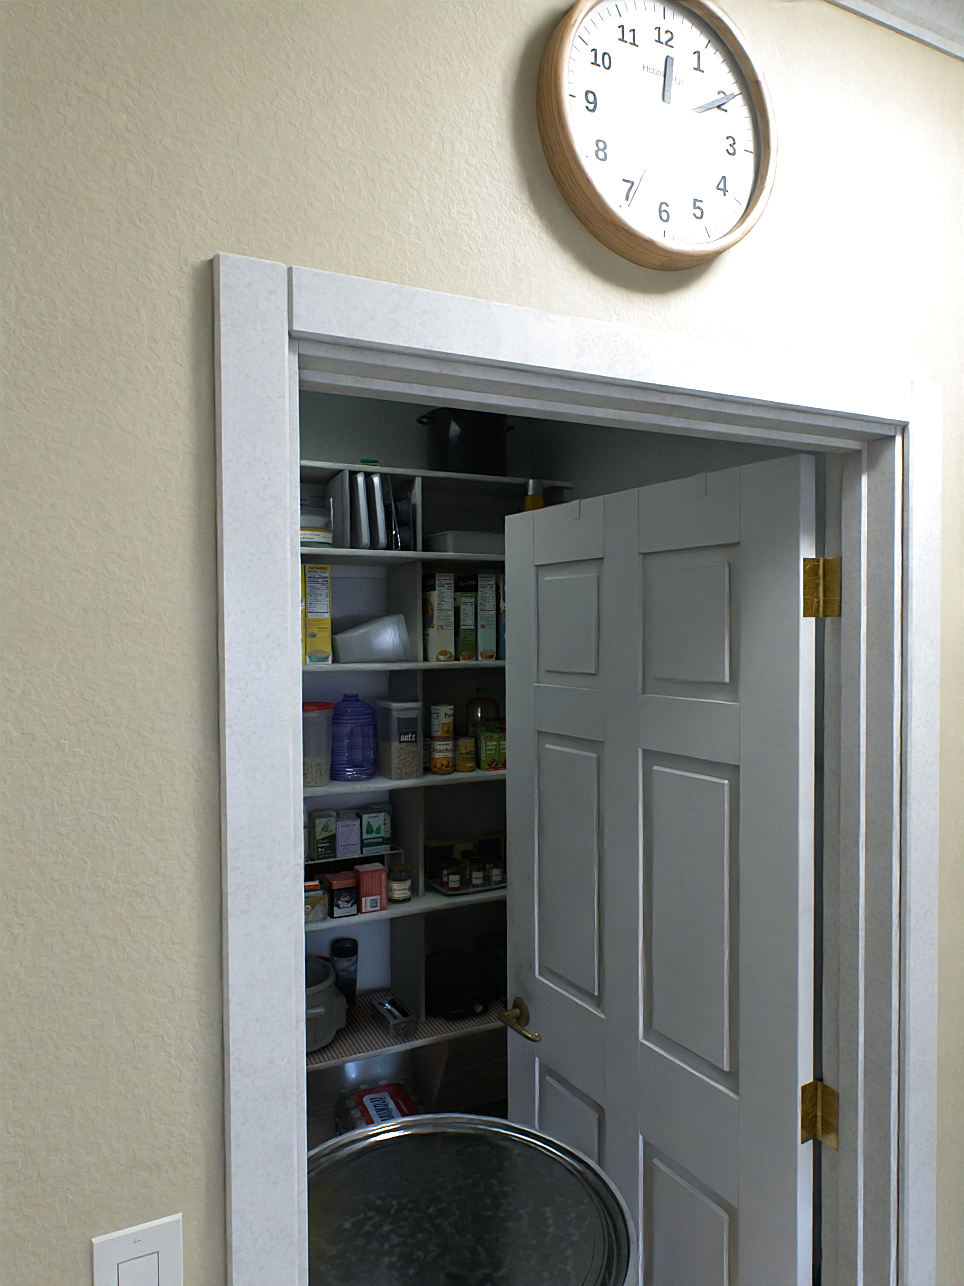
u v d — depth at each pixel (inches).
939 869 47.19
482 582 108.88
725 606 53.94
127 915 28.87
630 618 61.50
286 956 30.65
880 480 45.85
